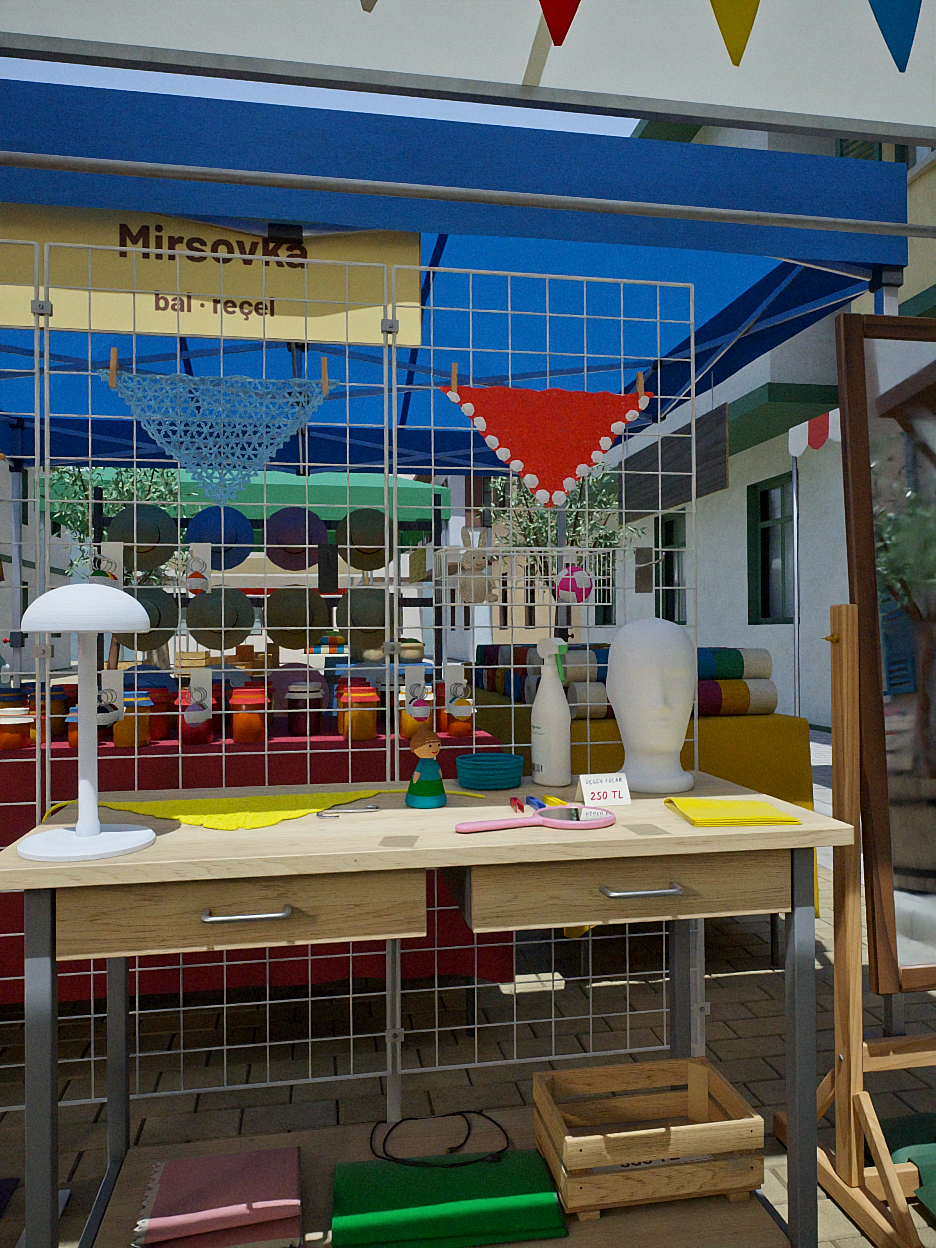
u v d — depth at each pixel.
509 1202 1.262
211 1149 1.434
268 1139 1.461
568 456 1.687
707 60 1.717
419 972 2.084
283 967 2.032
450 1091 1.946
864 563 1.552
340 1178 1.314
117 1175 1.393
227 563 4.403
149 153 1.840
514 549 1.532
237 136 1.867
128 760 1.997
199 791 1.485
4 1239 1.479
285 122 1.885
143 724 2.058
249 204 1.866
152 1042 2.190
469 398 1.655
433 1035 2.218
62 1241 1.473
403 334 1.980
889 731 1.541
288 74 1.667
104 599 1.067
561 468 1.683
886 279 2.134
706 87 1.781
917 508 1.585
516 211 1.971
